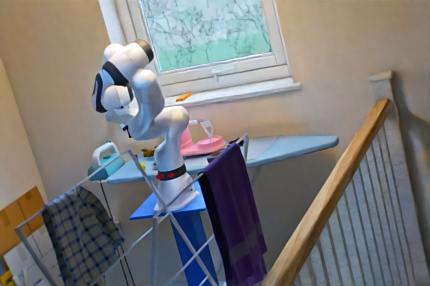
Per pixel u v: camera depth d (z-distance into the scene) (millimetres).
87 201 2462
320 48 3800
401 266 3628
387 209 3560
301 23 3792
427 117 3734
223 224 2276
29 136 4556
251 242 2400
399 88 3734
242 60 4145
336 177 2877
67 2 4186
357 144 3175
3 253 4216
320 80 3853
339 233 2816
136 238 4536
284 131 4005
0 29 4384
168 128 3375
